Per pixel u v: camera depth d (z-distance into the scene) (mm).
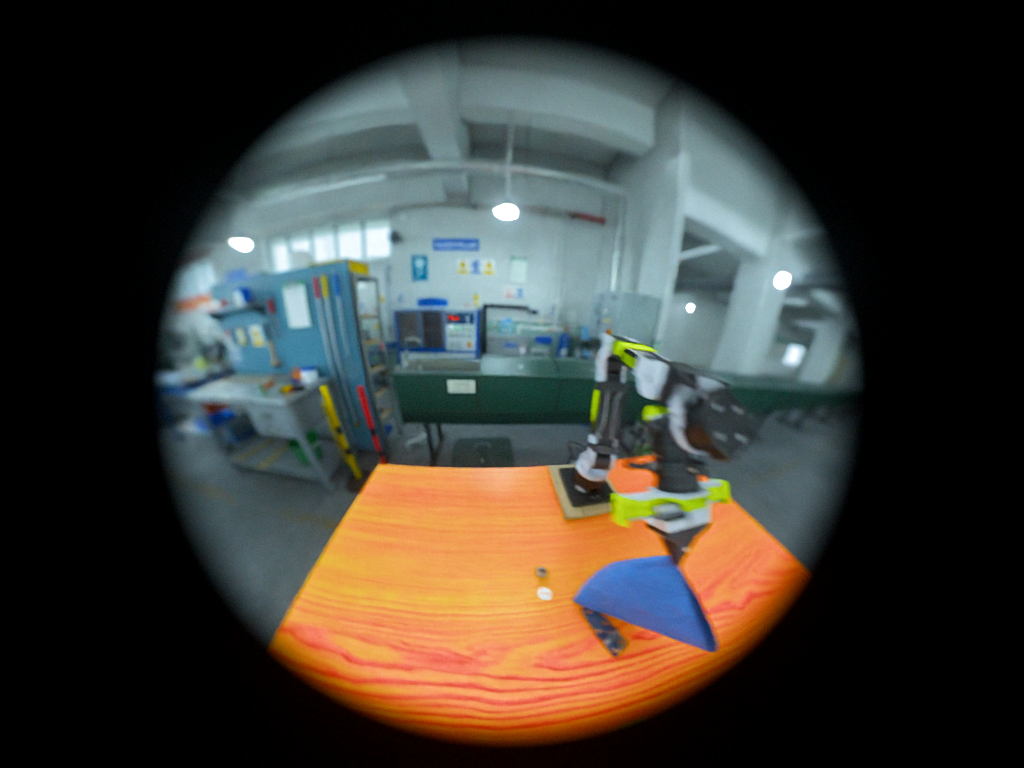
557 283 3118
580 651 198
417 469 581
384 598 251
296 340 1095
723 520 385
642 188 1706
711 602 223
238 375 1063
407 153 2035
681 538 164
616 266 2006
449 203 2359
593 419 475
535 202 2548
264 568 591
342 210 2123
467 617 246
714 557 303
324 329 1064
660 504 177
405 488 505
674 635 139
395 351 2870
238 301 819
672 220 1428
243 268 2258
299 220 2076
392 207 2314
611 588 230
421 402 1298
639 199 1800
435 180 2280
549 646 208
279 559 662
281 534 785
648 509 179
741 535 332
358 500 438
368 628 201
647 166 1534
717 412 137
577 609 260
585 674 168
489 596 282
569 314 3286
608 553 358
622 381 441
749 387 1530
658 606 166
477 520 439
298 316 1016
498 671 176
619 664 173
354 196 2200
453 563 335
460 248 2768
